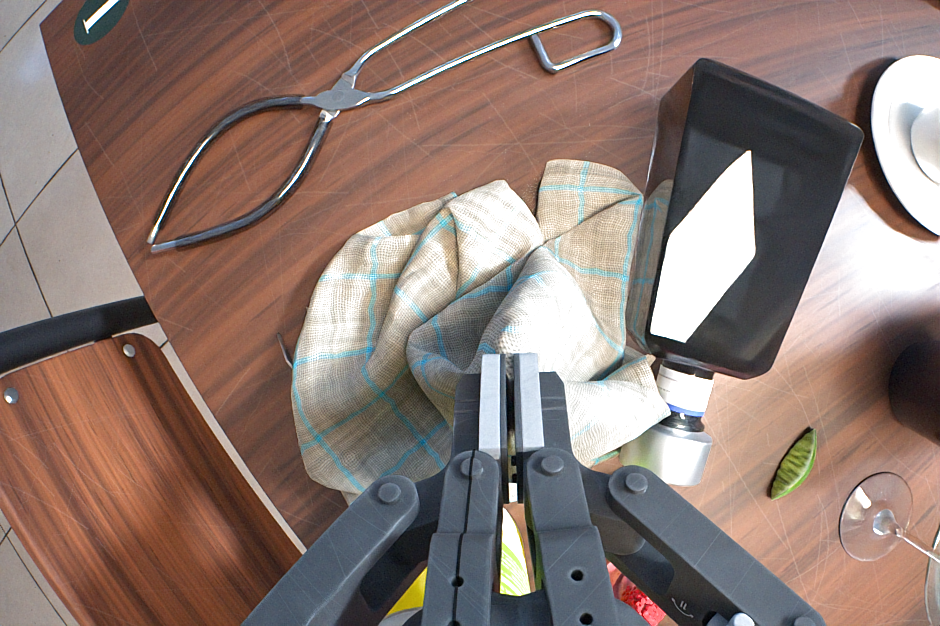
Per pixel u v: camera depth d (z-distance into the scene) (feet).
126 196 0.587
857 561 1.094
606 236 0.757
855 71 0.758
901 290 0.917
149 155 0.576
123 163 0.564
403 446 0.782
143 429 0.823
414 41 0.626
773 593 0.371
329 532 0.352
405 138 0.683
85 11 0.405
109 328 0.792
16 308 2.192
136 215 0.605
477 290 0.723
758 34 0.713
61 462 0.613
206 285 0.682
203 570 0.856
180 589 0.786
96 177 0.554
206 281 0.680
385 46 0.607
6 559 2.681
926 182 0.840
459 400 0.462
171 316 0.681
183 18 0.496
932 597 1.183
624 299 0.791
